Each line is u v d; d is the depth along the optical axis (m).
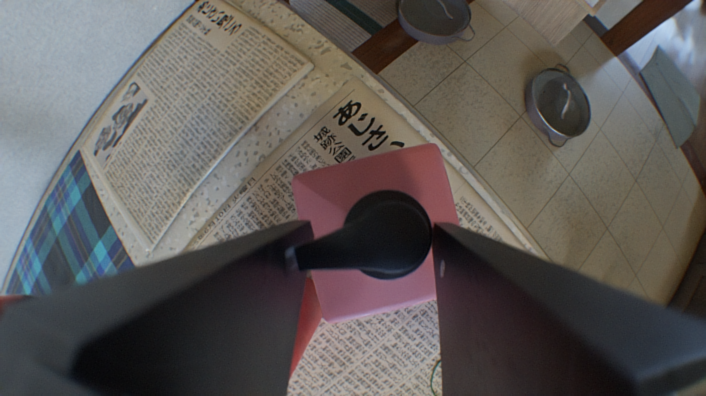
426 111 0.986
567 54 0.989
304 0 1.042
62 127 0.260
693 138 0.935
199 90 0.277
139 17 0.250
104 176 0.275
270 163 0.272
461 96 0.987
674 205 0.917
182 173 0.270
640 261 0.908
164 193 0.269
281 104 0.277
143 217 0.269
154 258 0.270
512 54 0.995
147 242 0.266
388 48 1.010
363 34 1.019
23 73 0.170
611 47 0.964
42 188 0.282
